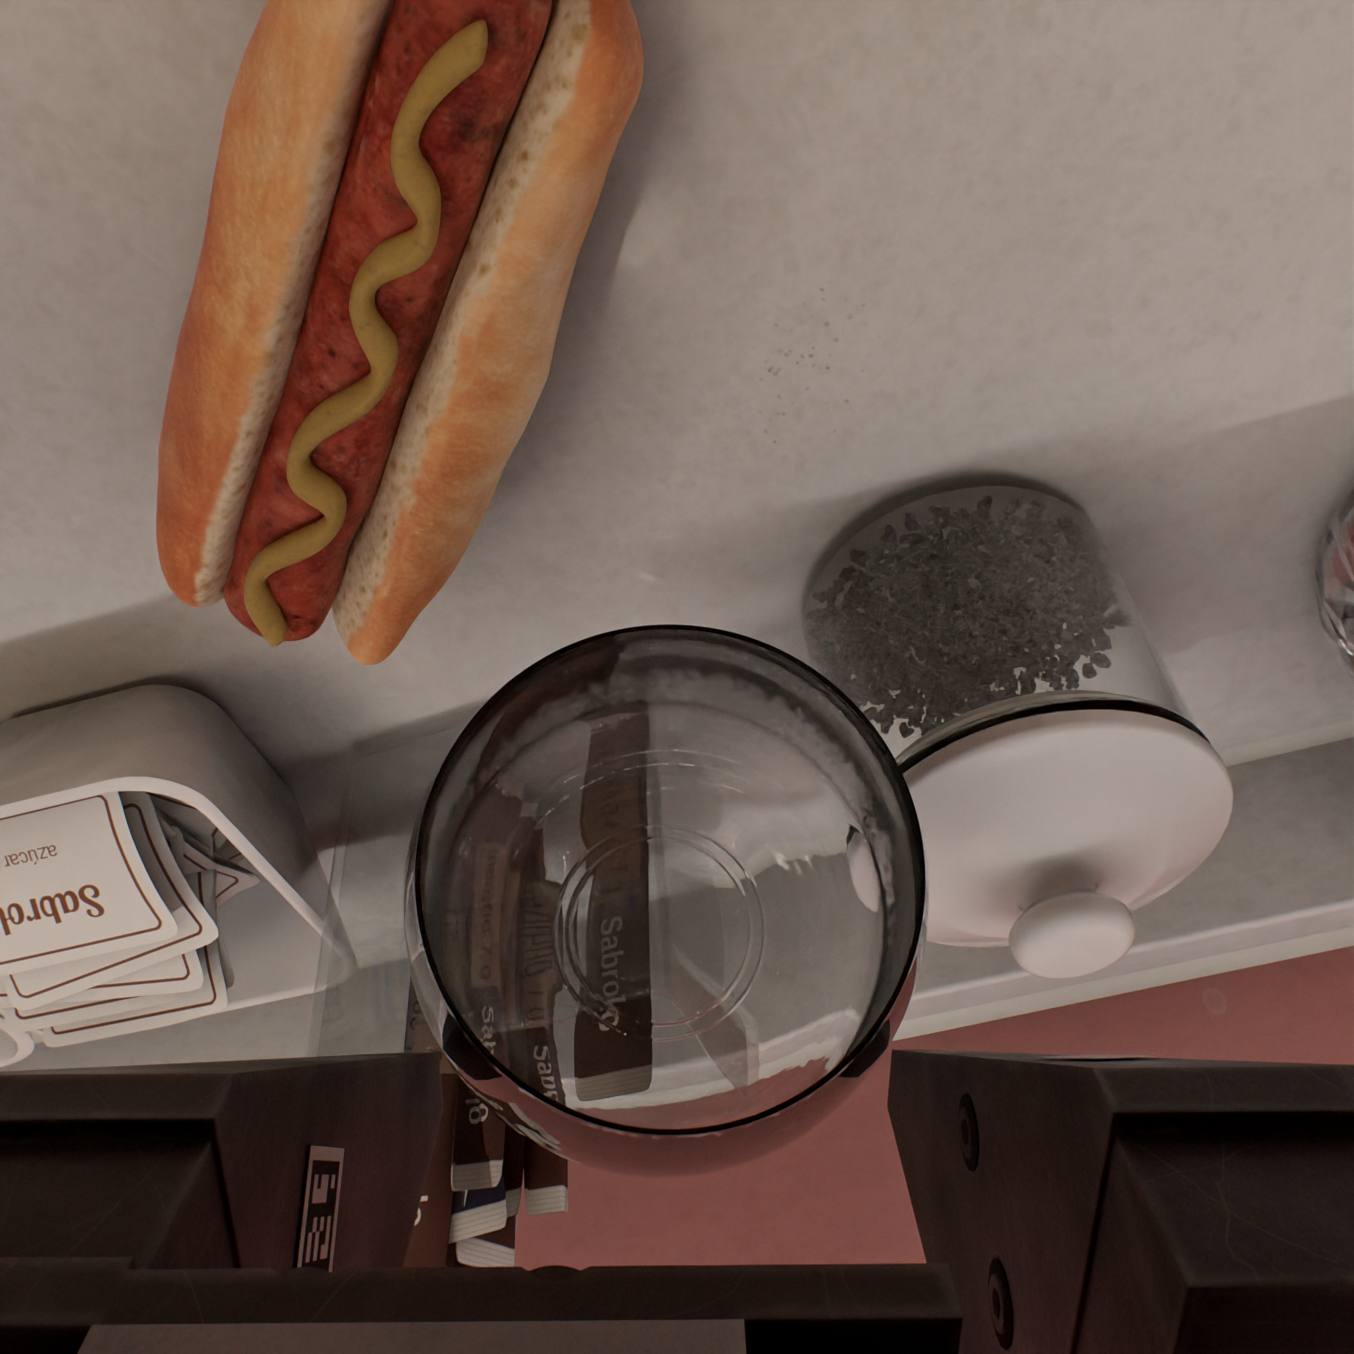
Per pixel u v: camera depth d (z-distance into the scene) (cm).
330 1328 7.2
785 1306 7.3
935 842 24.7
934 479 29.3
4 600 29.8
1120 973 36.2
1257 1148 9.0
